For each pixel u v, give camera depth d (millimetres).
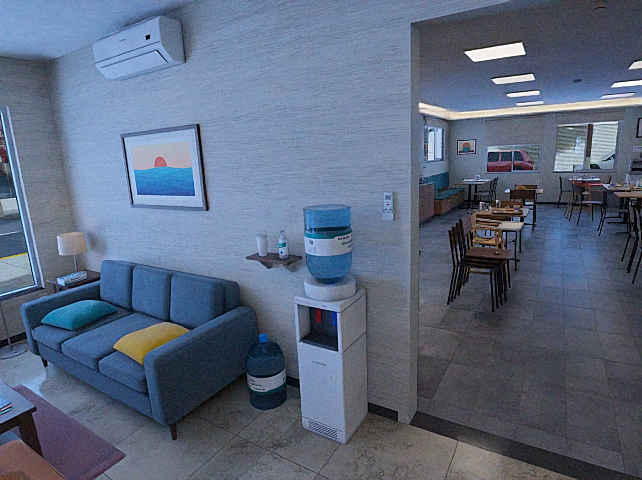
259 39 2358
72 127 3736
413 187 2084
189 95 2780
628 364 2843
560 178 10000
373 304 2315
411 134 1995
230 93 2570
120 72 2941
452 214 9891
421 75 5495
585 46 4172
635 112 9367
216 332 2485
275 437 2301
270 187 2553
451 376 2834
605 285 4460
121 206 3549
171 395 2206
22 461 1393
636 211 4601
